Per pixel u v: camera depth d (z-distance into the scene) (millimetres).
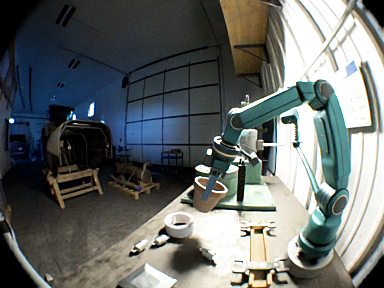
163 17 2962
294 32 399
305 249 145
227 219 461
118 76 6796
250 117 206
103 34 2957
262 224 353
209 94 4878
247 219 443
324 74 294
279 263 187
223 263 235
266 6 507
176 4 2428
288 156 832
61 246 494
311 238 150
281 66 777
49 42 1537
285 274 143
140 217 1611
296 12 276
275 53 829
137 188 2304
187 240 341
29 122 6736
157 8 2488
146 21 3008
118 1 1709
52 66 3015
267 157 1474
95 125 1841
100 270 142
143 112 6051
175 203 615
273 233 323
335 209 125
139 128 6158
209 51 4883
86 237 854
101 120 7727
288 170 803
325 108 148
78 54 3105
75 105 10216
